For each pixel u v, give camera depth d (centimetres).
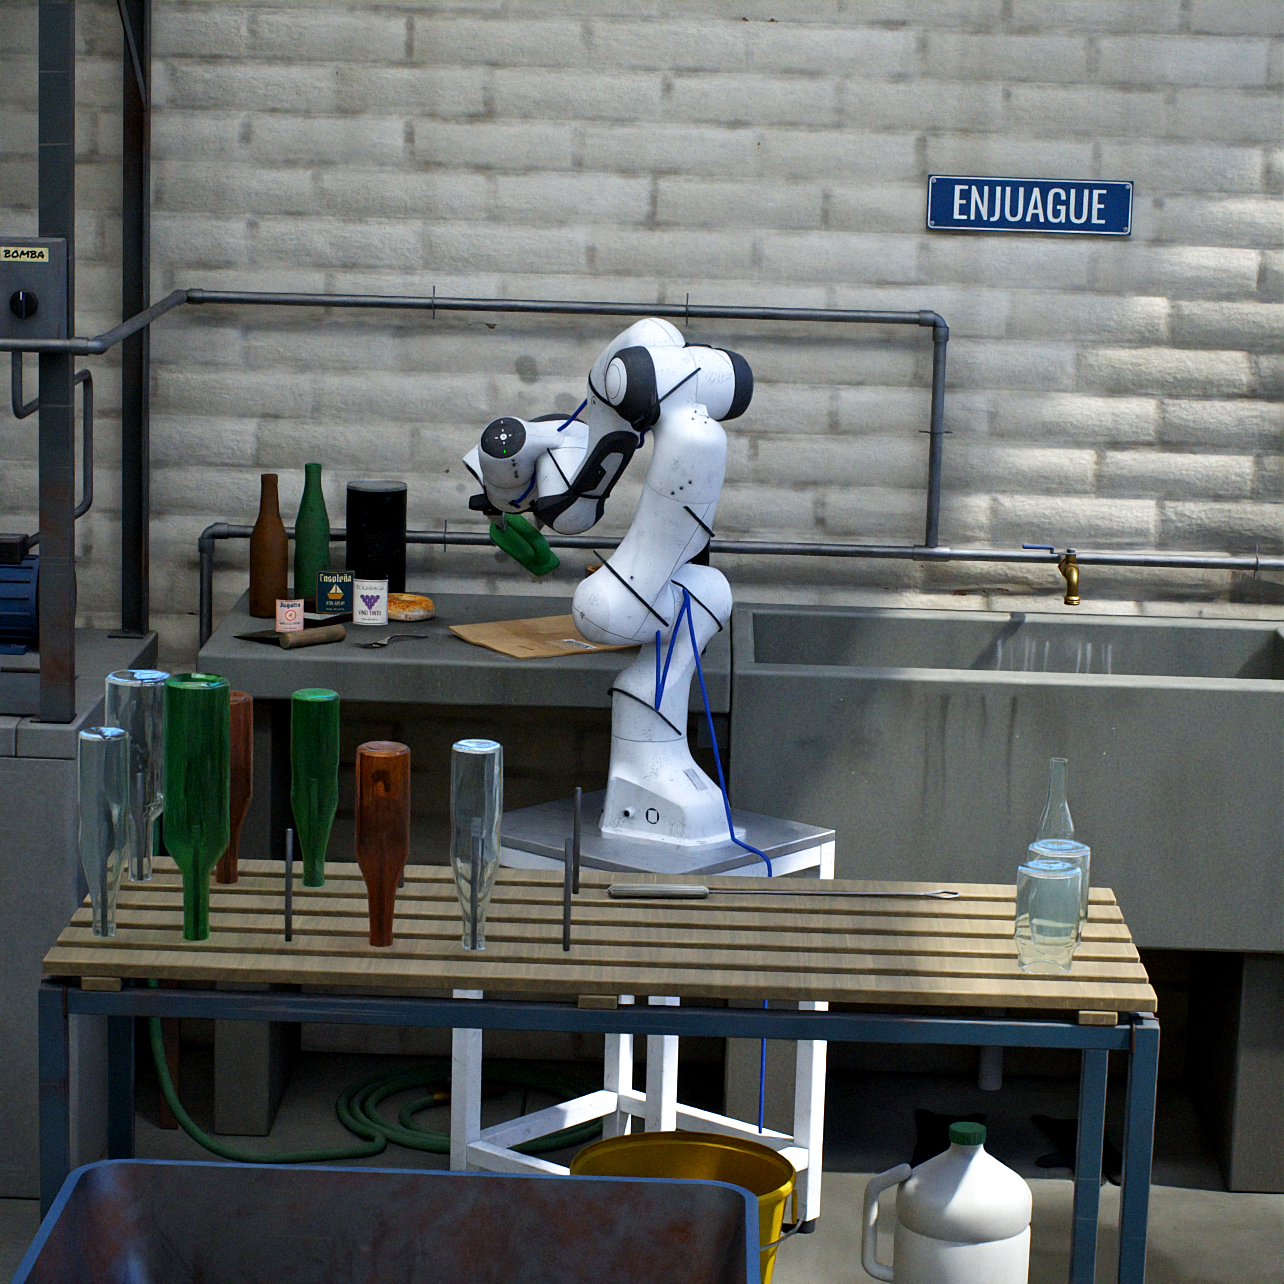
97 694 546.5
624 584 505.6
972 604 596.7
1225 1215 545.4
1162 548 594.4
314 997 390.7
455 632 556.4
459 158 584.5
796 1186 532.2
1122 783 540.3
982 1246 418.9
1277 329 586.4
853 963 397.8
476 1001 391.0
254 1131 569.3
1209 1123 578.1
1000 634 589.7
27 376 593.3
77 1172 380.8
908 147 582.2
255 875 431.0
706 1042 612.5
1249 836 541.4
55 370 514.7
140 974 390.1
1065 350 588.0
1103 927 415.8
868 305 587.2
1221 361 587.6
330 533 592.3
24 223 588.2
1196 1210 547.3
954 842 542.7
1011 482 592.5
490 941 405.7
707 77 581.3
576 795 421.9
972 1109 593.8
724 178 584.5
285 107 584.0
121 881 423.9
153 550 598.4
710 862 501.9
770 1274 418.8
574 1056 614.1
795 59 579.9
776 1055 553.1
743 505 594.4
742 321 588.4
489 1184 383.5
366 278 588.5
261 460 595.2
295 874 430.8
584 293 588.2
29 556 577.1
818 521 595.1
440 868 434.5
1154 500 592.7
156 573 599.3
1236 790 540.0
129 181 582.4
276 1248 383.2
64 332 511.5
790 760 540.9
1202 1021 590.3
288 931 399.9
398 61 582.1
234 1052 566.8
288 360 591.8
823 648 591.0
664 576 505.9
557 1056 614.0
